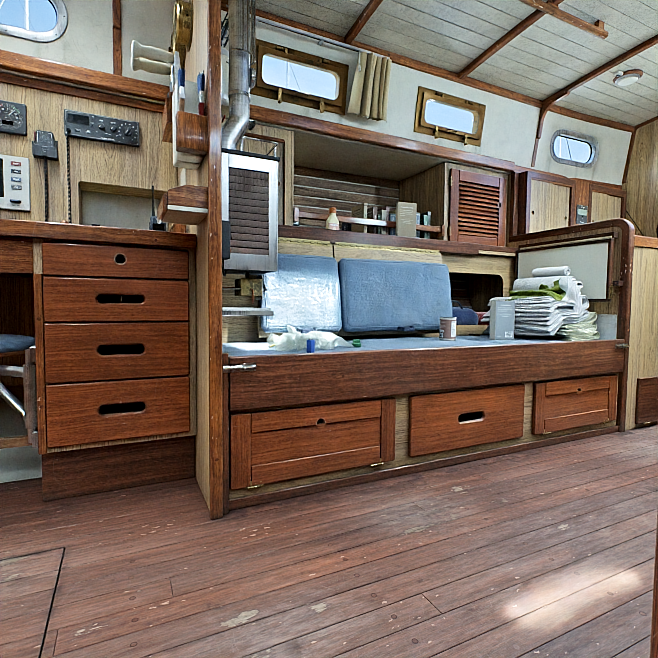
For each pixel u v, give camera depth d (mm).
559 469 1613
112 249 1297
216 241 1173
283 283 1798
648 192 2922
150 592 906
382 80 2052
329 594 906
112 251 1297
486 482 1487
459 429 1639
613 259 2117
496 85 2458
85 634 790
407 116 2268
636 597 907
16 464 1518
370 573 978
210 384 1189
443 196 2471
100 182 1704
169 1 1706
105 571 975
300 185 2588
